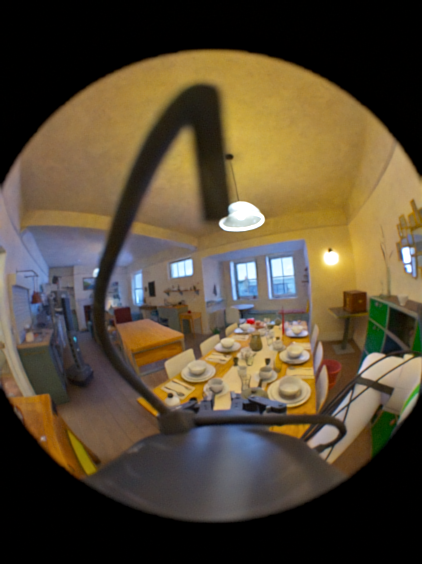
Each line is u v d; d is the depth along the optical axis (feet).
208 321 13.479
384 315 2.107
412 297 1.132
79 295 14.307
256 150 3.420
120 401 4.089
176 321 13.303
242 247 10.971
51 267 11.086
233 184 5.620
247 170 4.600
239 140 3.008
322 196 5.699
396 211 1.307
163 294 16.642
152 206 6.672
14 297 1.694
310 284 8.419
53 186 2.135
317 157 3.014
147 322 5.841
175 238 10.974
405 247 1.310
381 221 2.483
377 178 1.540
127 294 22.272
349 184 3.789
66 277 13.374
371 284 4.319
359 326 5.689
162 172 4.276
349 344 5.961
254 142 3.041
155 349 3.587
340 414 0.401
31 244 3.775
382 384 0.269
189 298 14.328
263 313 12.874
